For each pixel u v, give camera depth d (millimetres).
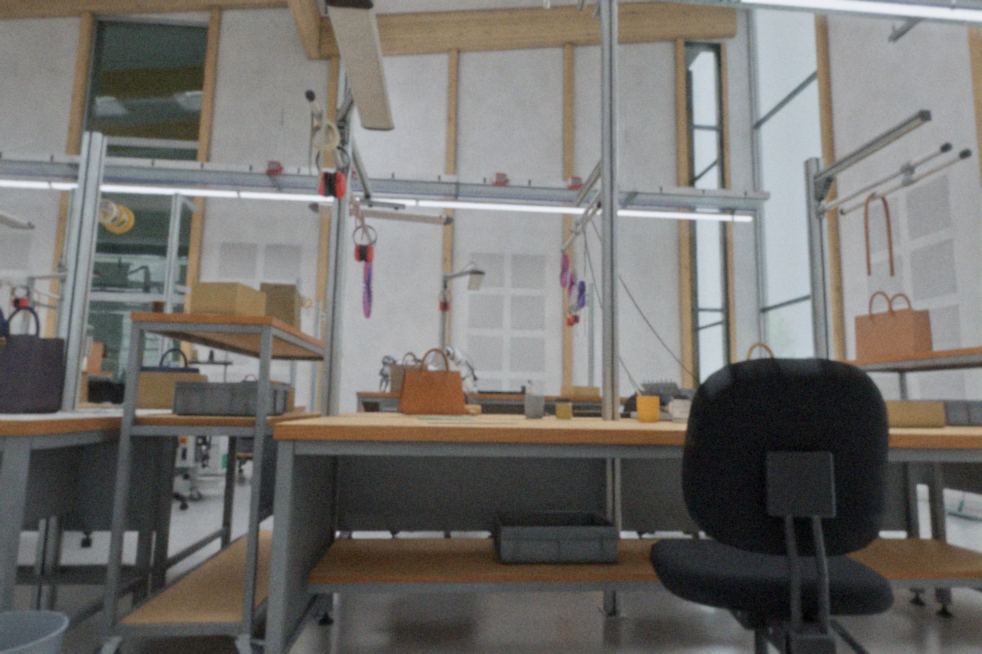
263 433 1892
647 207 8889
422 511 2439
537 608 2425
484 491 2471
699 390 1170
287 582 1547
